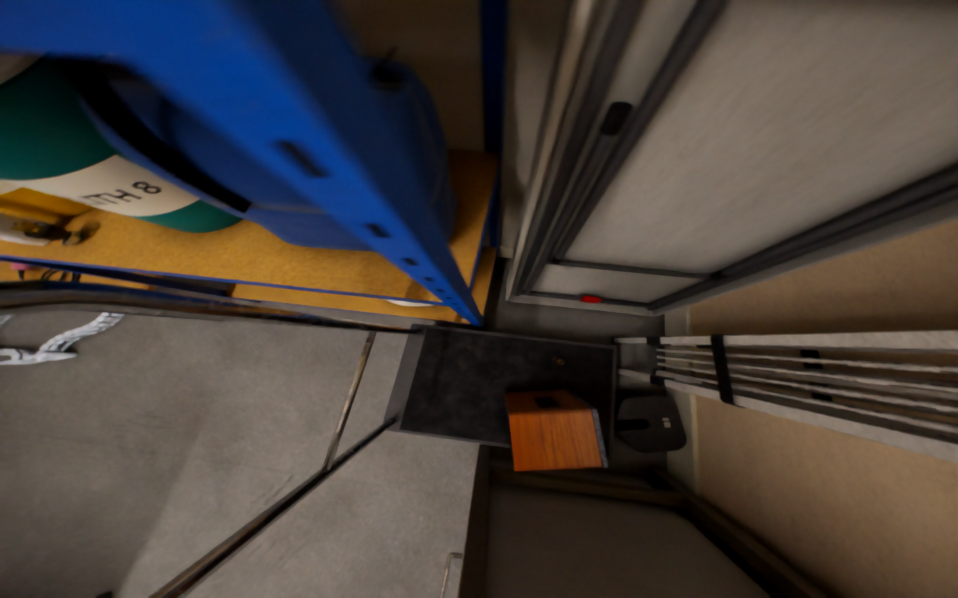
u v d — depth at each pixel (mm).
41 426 904
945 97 239
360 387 927
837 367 483
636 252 578
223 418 902
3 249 430
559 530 544
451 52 334
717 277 591
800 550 486
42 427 903
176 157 216
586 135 304
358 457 857
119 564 778
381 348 970
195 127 201
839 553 436
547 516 585
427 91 231
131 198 324
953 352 329
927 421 266
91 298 149
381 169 89
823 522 463
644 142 318
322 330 996
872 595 395
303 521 804
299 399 918
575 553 487
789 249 454
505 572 430
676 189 385
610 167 332
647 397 793
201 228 418
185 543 792
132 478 849
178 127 202
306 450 867
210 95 57
